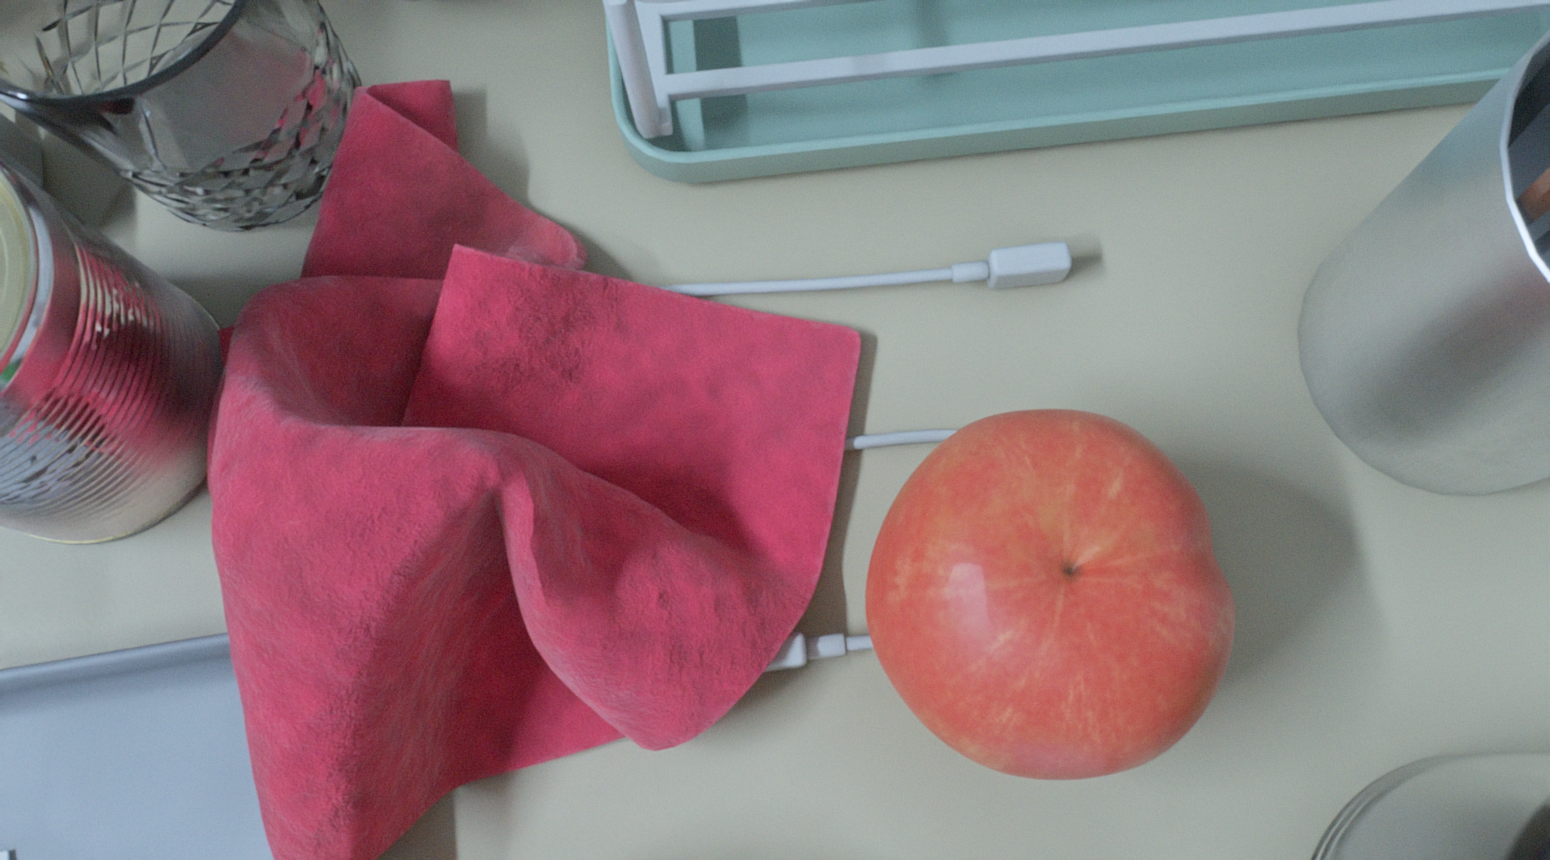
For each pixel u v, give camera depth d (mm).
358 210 391
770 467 386
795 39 428
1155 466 320
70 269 310
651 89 372
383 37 434
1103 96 422
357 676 321
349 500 316
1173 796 366
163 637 380
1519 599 380
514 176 420
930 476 329
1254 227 413
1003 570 307
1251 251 411
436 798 359
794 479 385
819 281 401
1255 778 367
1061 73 424
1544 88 288
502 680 370
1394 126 422
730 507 385
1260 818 364
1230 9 430
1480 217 288
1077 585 309
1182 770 368
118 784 366
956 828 364
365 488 317
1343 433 389
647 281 410
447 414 376
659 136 419
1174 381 399
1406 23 403
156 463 365
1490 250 287
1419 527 386
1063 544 311
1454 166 304
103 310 323
